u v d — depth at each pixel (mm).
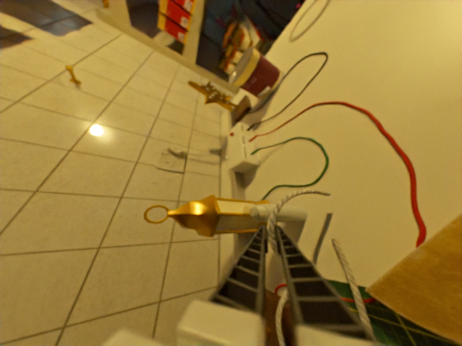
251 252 86
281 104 347
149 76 640
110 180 357
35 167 298
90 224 298
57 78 417
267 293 224
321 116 243
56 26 510
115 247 300
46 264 244
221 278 362
